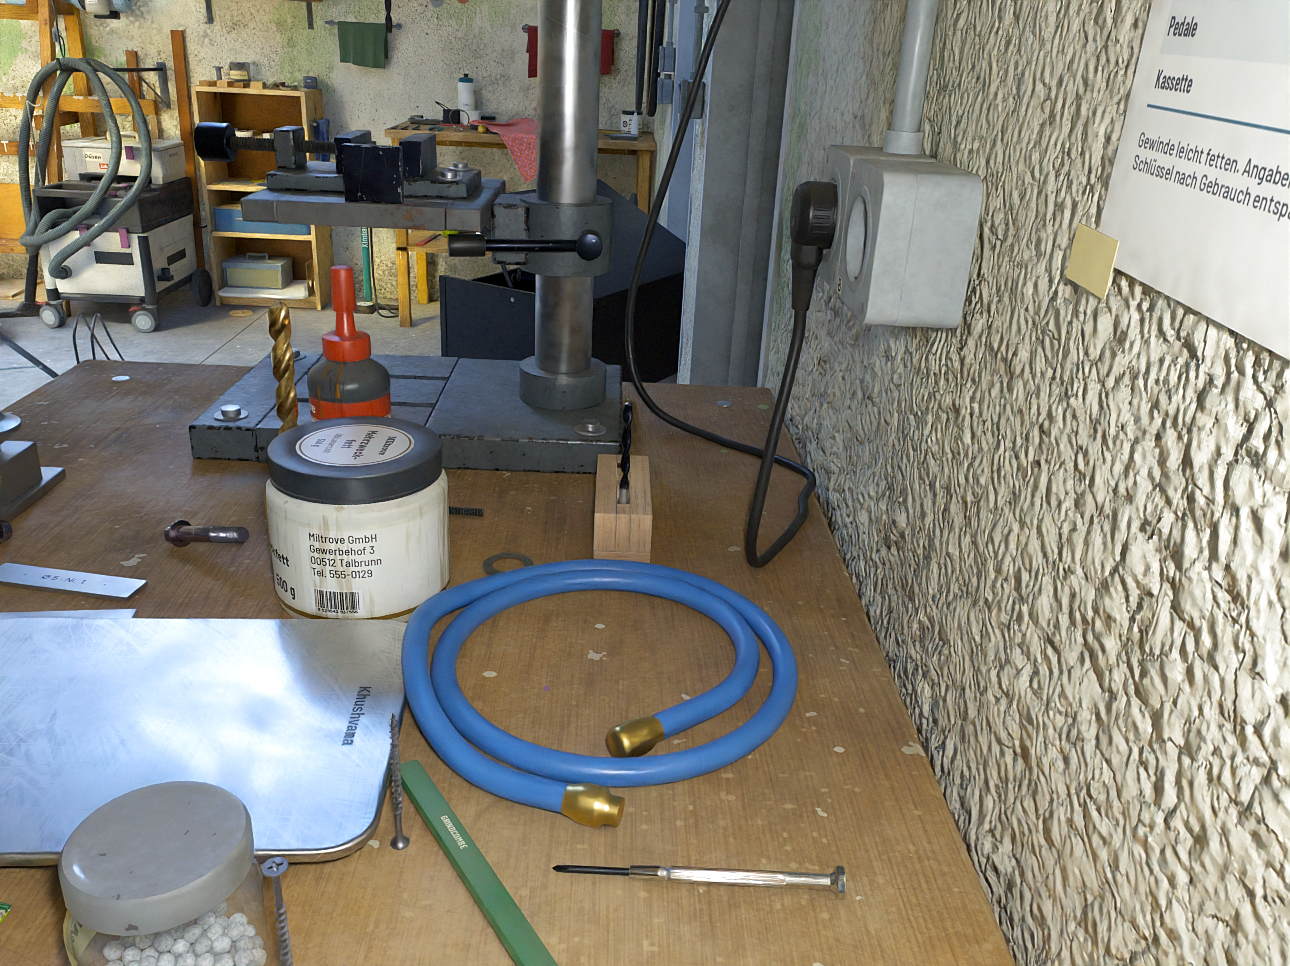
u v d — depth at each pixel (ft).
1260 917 0.850
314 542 1.767
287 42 14.804
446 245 14.531
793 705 1.704
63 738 1.445
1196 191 0.941
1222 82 0.907
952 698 1.606
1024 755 1.335
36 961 1.175
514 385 2.882
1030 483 1.338
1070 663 1.206
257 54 14.856
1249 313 0.856
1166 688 1.004
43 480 2.306
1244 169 0.870
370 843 1.370
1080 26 1.237
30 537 2.111
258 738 1.466
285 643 1.692
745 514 2.387
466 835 1.359
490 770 1.445
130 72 14.837
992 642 1.442
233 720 1.500
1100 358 1.156
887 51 2.151
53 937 1.206
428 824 1.386
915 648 1.793
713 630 1.909
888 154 1.753
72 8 14.318
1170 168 0.986
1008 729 1.374
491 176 15.588
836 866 1.321
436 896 1.292
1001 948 1.261
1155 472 1.036
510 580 1.969
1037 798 1.284
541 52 2.431
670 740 1.603
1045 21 1.337
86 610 1.847
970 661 1.532
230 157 2.534
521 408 2.708
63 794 1.342
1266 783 0.844
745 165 6.274
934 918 1.299
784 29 5.975
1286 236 0.813
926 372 1.777
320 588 1.801
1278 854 0.831
